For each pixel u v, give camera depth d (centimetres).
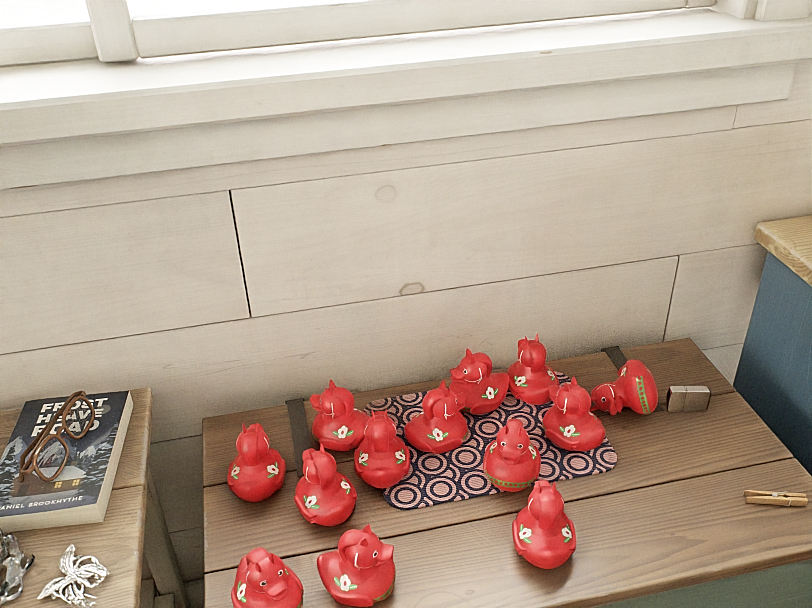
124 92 85.8
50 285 101.3
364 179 102.9
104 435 94.8
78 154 91.2
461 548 93.3
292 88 89.1
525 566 90.9
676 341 125.1
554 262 116.9
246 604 83.8
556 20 103.0
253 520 97.7
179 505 127.0
